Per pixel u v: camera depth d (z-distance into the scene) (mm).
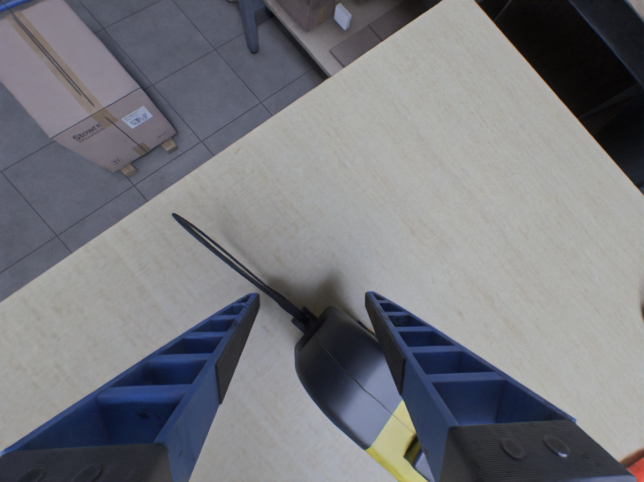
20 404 152
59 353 158
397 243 205
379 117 218
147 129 900
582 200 242
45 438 56
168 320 171
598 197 245
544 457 51
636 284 238
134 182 981
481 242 218
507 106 243
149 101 821
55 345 158
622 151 531
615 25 319
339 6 915
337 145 208
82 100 731
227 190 189
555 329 217
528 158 238
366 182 208
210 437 165
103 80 750
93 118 741
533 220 229
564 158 245
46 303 161
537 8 668
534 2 665
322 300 189
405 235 207
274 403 174
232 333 98
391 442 112
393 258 203
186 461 62
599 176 249
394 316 116
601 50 631
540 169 239
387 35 984
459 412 76
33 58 727
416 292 202
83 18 1037
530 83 251
